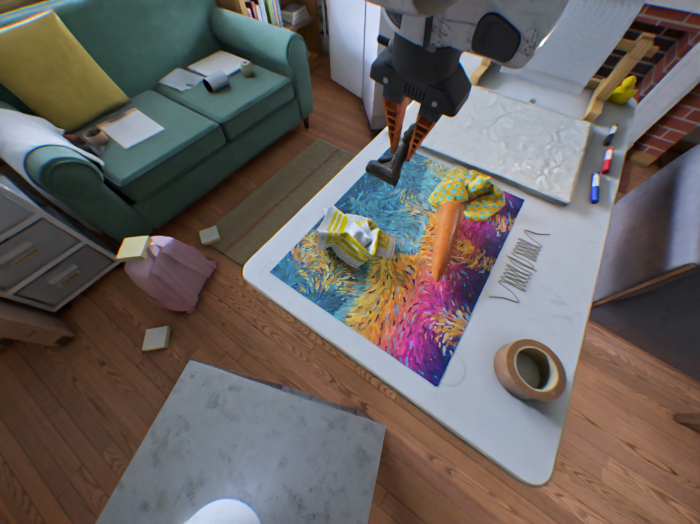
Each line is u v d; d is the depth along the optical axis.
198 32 1.715
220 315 1.321
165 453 0.426
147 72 1.592
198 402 0.463
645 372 1.212
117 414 1.100
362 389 1.160
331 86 2.443
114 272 1.435
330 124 2.145
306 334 1.279
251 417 0.453
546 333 0.557
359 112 2.237
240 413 0.456
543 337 0.553
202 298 1.366
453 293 0.600
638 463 1.040
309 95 1.885
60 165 0.985
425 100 0.251
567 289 0.610
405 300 0.590
